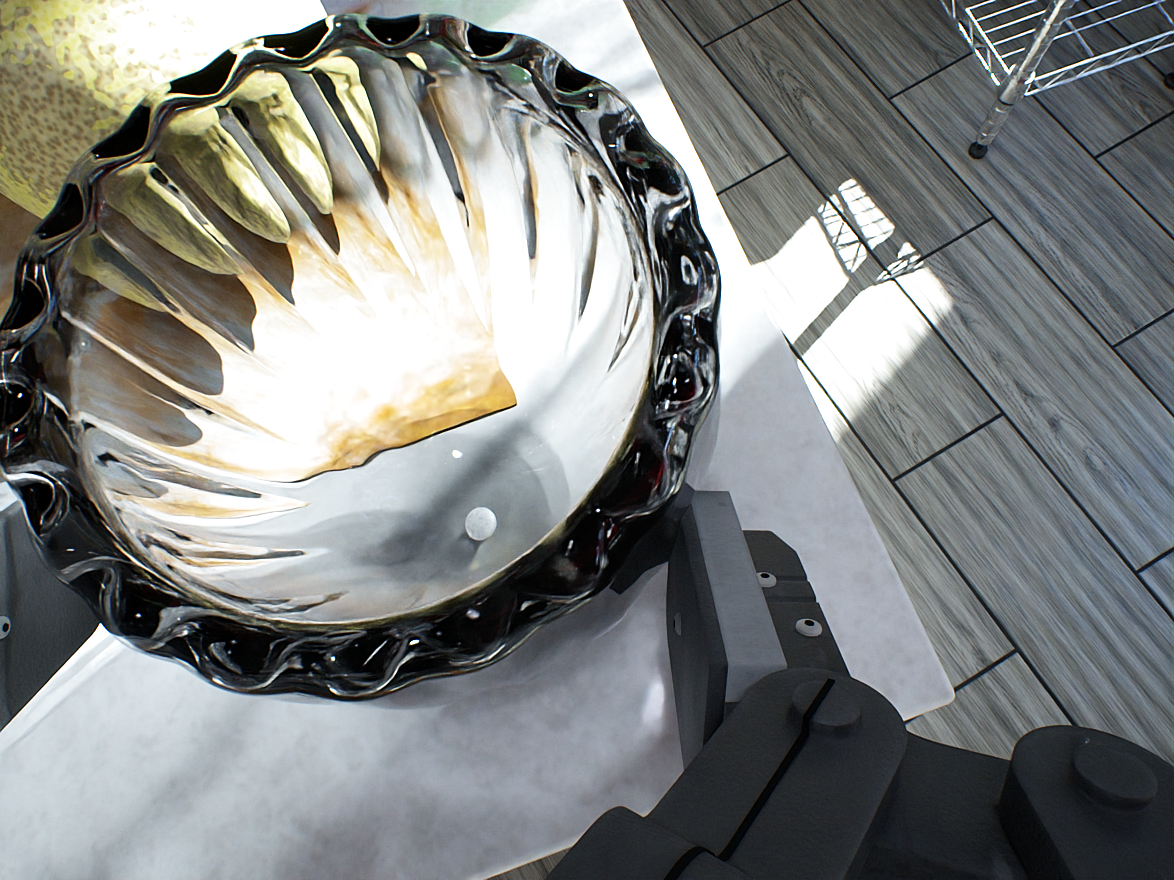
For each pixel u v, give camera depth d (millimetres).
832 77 1298
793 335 1168
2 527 92
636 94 197
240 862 151
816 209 1227
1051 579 1038
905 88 1283
